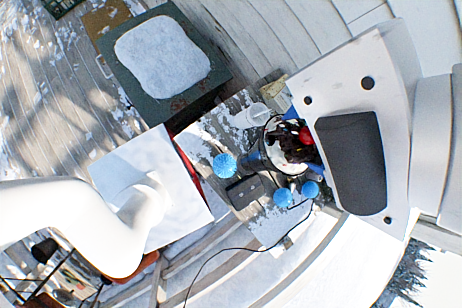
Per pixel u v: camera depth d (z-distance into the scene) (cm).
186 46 49.9
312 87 7.1
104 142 92.7
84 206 12.8
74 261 84.6
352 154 5.6
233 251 97.8
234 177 43.8
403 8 8.5
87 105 84.7
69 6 57.4
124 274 13.7
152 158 38.9
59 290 48.6
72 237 10.8
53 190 8.1
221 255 98.4
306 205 54.7
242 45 52.8
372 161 5.1
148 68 46.4
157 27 45.0
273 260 87.6
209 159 41.0
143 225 22.0
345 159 6.0
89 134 87.8
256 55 51.7
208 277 67.8
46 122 71.8
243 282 81.6
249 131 43.9
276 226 50.8
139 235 19.1
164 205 33.9
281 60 44.1
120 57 44.3
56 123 75.9
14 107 54.7
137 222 21.1
